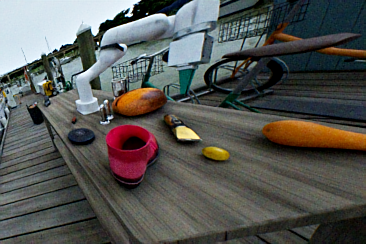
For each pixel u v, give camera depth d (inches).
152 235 9.38
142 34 17.28
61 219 38.01
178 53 14.34
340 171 8.72
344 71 45.85
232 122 14.85
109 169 15.47
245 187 9.76
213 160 12.16
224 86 63.16
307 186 8.69
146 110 21.02
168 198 10.92
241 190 9.70
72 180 48.43
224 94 58.29
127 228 10.32
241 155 11.67
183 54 14.01
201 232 8.66
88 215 36.30
